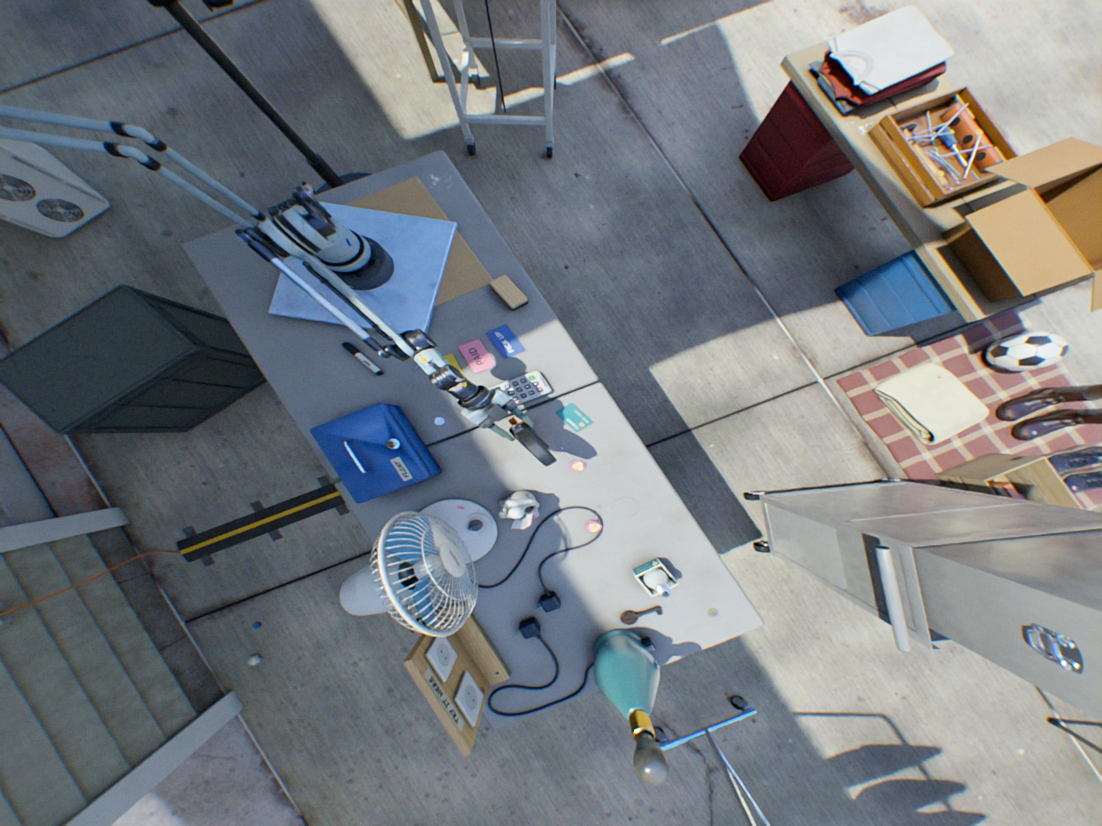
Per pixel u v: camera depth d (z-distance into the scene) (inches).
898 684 63.10
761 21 67.89
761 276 65.94
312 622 63.31
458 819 62.04
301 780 62.24
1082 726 62.88
